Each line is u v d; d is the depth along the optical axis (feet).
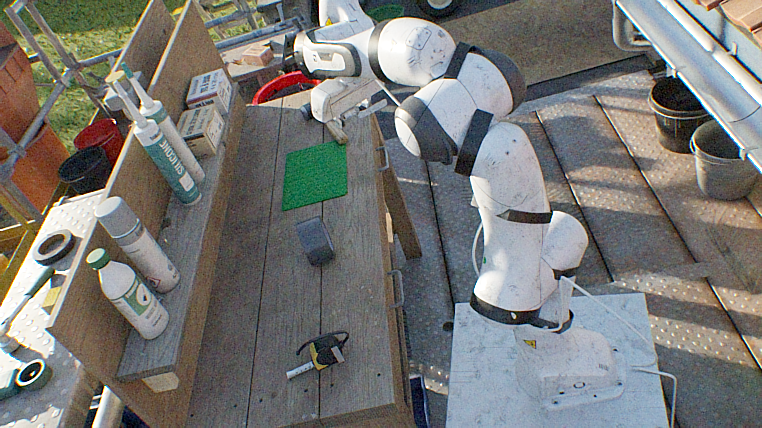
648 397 3.973
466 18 13.330
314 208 5.557
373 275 4.758
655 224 7.916
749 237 7.377
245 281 5.115
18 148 11.129
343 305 4.622
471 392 4.351
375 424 4.292
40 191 12.535
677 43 7.130
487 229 3.287
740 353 6.391
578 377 3.973
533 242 3.223
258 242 5.432
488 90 3.030
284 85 9.508
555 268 3.441
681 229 7.744
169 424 4.036
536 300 3.382
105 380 3.559
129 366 3.631
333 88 4.534
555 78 10.857
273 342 4.552
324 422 4.015
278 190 5.909
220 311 4.942
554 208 8.613
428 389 7.115
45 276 4.965
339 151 6.071
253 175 6.214
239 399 4.265
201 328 4.804
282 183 5.974
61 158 12.766
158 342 3.707
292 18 12.609
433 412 6.889
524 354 3.980
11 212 10.778
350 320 4.498
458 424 4.205
